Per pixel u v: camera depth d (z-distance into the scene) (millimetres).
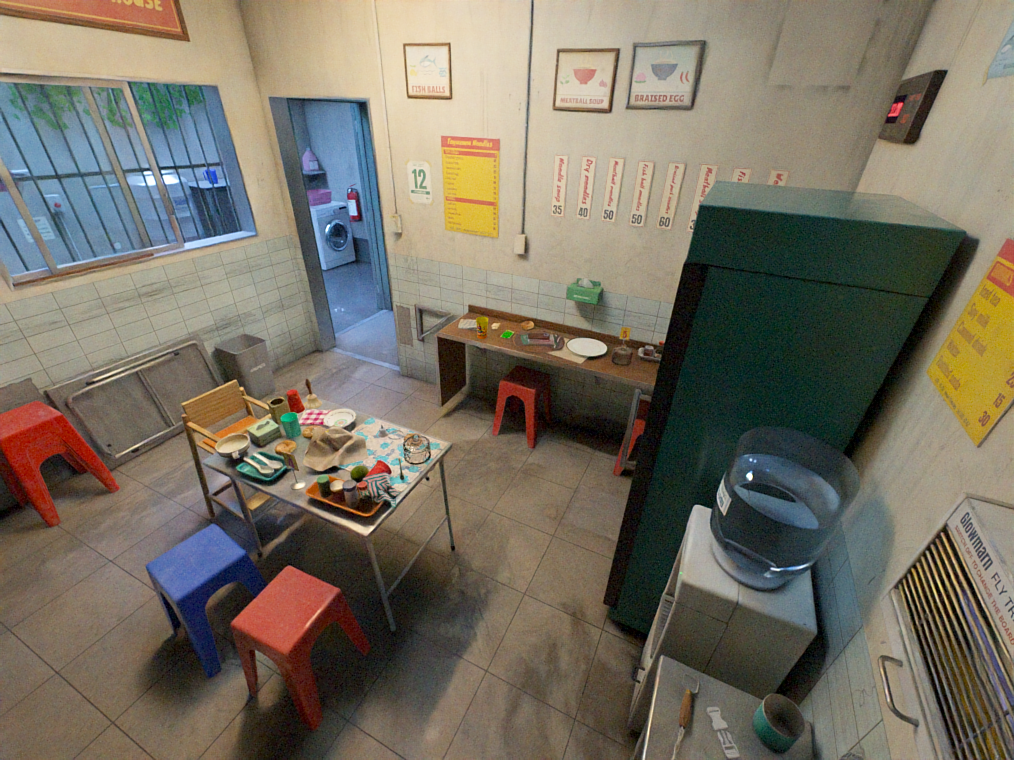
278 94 3163
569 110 2406
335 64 2868
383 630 2025
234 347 3510
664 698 1109
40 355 2510
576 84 2329
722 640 1247
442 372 3217
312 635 1593
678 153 2281
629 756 1655
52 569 2232
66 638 1950
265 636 1538
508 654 1953
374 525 1639
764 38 1943
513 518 2609
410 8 2514
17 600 2089
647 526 1711
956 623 553
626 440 1607
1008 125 955
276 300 3795
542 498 2753
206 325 3311
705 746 1027
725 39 2000
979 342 841
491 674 1881
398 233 3275
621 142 2370
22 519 2489
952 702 525
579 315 2950
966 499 588
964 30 1326
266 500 2325
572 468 2996
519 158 2641
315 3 2738
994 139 995
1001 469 706
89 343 2699
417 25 2540
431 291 3394
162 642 1949
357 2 2625
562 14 2219
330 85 2953
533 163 2619
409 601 2148
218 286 3318
